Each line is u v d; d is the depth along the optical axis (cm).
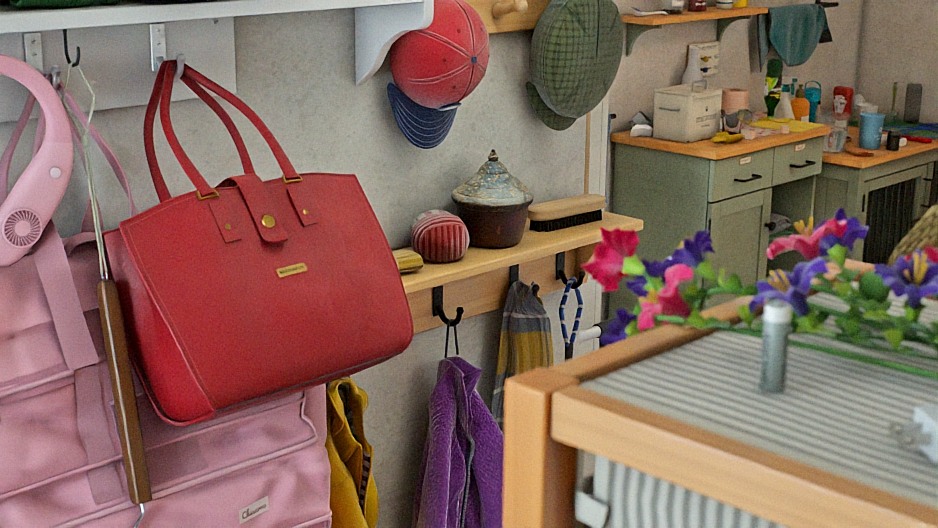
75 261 156.3
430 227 199.7
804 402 72.2
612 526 73.3
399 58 195.9
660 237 476.9
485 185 207.5
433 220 200.8
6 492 143.7
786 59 535.2
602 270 84.3
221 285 152.3
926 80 580.0
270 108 186.7
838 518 60.1
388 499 219.6
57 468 147.8
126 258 155.0
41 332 149.3
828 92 588.0
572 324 245.3
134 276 154.7
